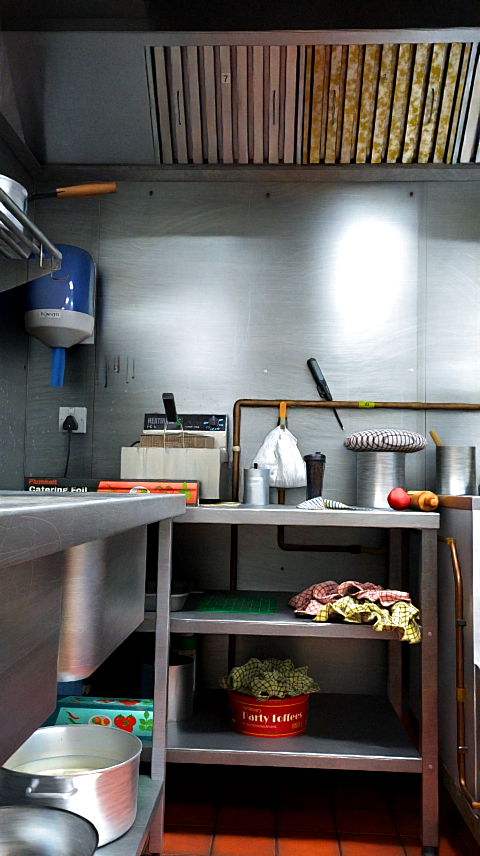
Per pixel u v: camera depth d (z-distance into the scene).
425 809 1.892
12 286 1.941
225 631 1.948
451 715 1.896
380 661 2.552
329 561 2.585
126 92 2.473
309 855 1.898
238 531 2.608
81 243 2.710
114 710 2.003
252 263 2.675
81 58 2.414
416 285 2.641
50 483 2.067
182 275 2.684
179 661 2.298
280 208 2.685
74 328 2.483
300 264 2.666
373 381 2.623
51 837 1.356
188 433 2.488
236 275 2.674
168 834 1.994
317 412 2.625
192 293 2.678
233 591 2.482
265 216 2.685
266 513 1.960
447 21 2.303
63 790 1.457
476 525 1.716
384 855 1.909
